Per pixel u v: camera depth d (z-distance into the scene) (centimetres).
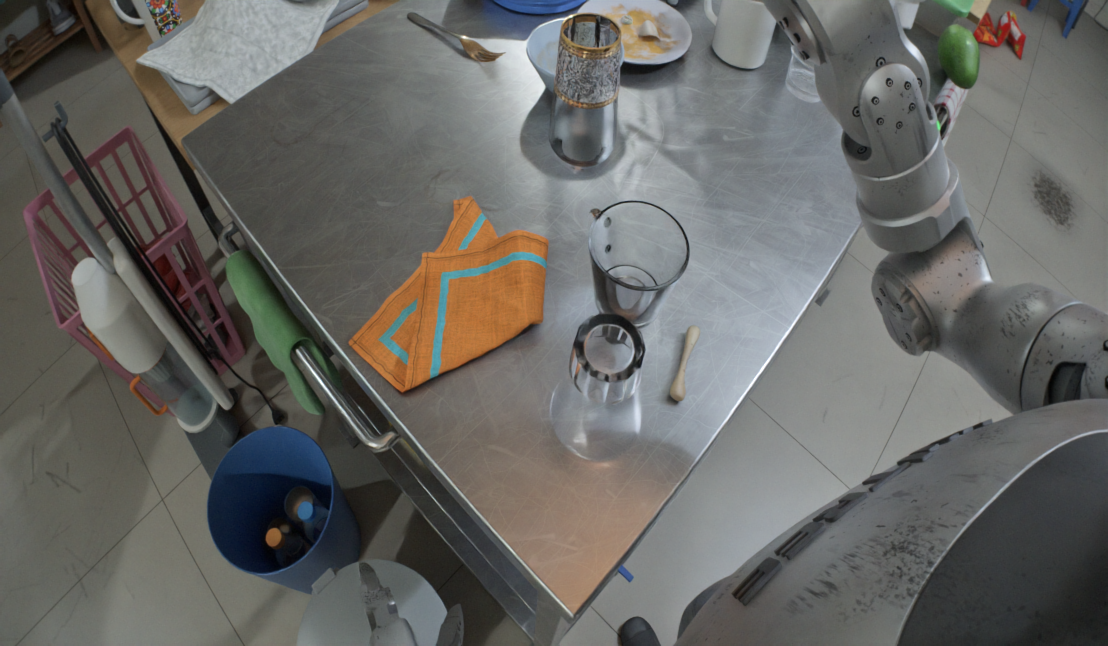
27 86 209.3
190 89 76.1
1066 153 200.4
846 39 25.3
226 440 125.4
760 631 15.0
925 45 83.7
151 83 80.3
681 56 76.4
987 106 210.4
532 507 46.2
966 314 30.7
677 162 65.8
